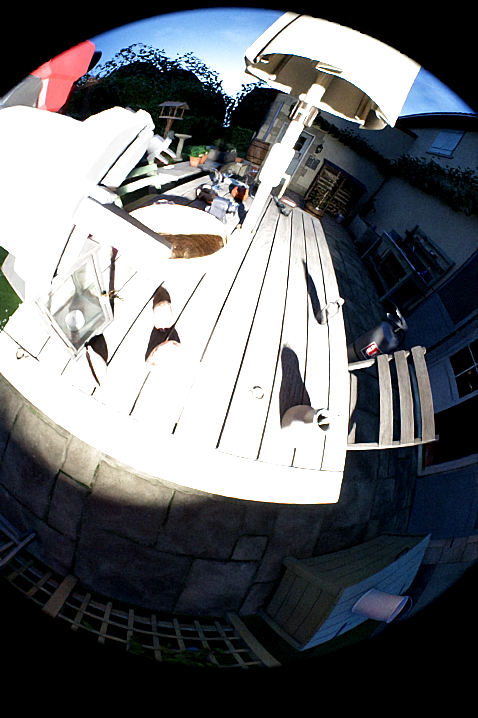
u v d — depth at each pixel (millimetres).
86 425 239
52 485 512
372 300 2499
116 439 248
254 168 4134
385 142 2259
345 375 470
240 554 625
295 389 401
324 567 461
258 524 757
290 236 818
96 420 250
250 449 309
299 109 248
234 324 433
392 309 2741
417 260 2231
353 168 3486
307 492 289
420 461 1307
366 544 638
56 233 61
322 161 3697
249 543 677
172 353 323
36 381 230
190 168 1677
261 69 164
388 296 2413
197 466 269
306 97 211
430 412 430
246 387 367
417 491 1022
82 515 501
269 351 426
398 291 2442
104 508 577
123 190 788
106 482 660
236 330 427
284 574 521
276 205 999
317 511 860
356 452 1160
